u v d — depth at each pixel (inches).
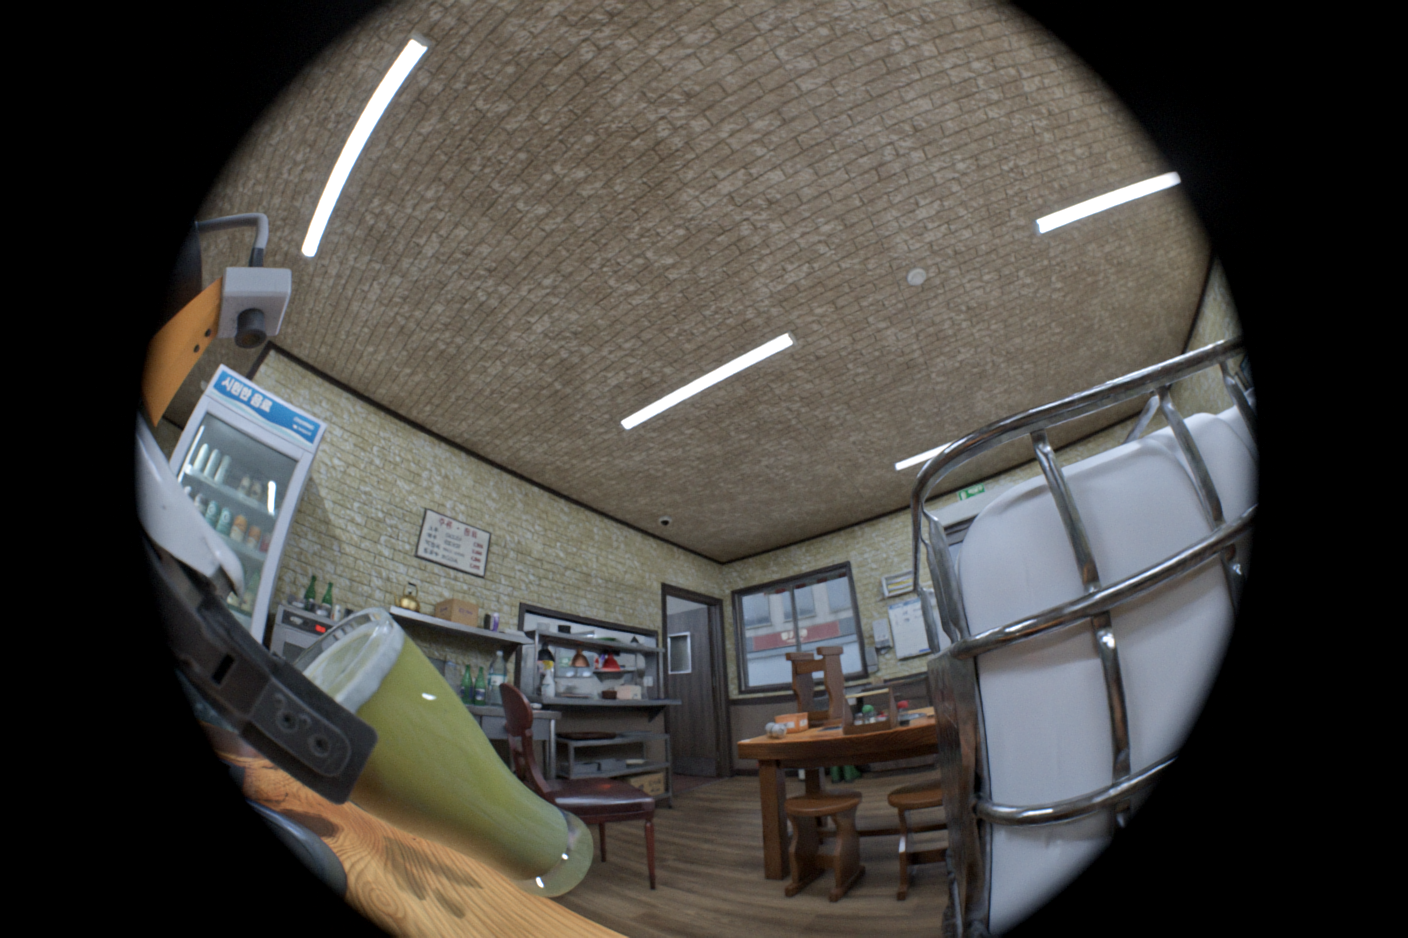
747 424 107.71
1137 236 48.84
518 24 30.10
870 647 140.97
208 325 3.44
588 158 49.47
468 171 47.71
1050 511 14.87
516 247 60.95
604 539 144.57
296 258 50.63
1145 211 43.01
